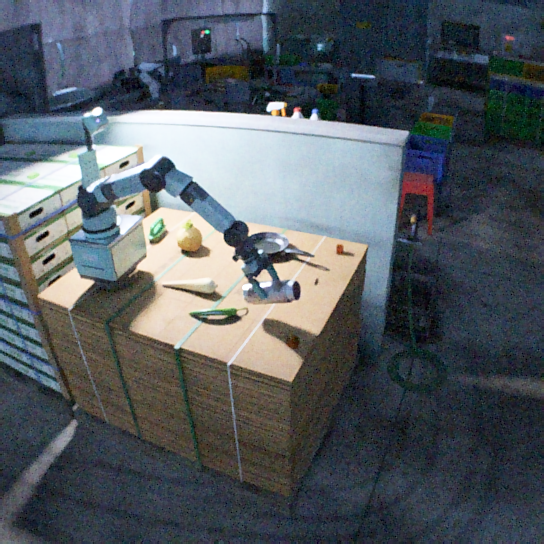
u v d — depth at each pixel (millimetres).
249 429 1607
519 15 9736
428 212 3854
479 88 11282
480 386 2390
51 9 6032
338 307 1799
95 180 1804
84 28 6869
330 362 1904
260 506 1842
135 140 2456
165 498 1868
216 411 1642
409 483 1905
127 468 1998
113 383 1864
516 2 9674
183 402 1697
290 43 12806
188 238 2033
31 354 2159
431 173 4106
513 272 3392
